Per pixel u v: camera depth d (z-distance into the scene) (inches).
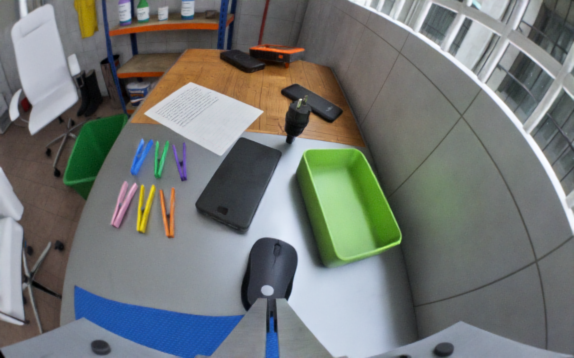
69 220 31.03
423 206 10.56
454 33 10.53
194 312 7.28
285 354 2.30
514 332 2.81
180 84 17.04
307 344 2.60
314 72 24.00
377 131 16.12
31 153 34.16
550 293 2.00
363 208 12.85
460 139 8.20
